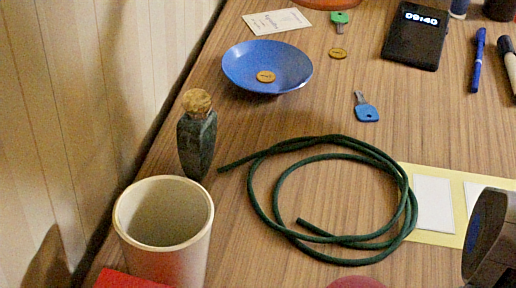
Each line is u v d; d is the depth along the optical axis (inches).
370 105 25.32
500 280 13.73
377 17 31.24
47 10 14.07
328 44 28.97
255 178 21.92
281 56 27.10
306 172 22.31
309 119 24.63
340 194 21.58
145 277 15.96
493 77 27.79
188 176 21.42
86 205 18.96
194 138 19.52
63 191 17.00
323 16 30.95
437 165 23.03
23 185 14.56
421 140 24.07
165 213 17.62
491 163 23.30
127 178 22.58
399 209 20.86
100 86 18.25
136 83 21.52
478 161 23.34
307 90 26.10
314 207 21.04
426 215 20.96
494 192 13.34
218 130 23.78
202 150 20.05
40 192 15.56
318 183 21.92
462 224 20.80
